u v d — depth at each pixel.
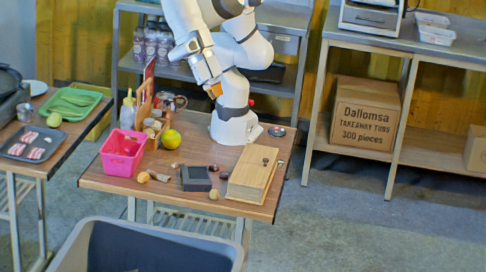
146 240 1.588
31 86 2.866
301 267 3.217
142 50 3.852
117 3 3.654
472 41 3.625
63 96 2.811
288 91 3.738
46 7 4.207
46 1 4.191
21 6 4.456
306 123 4.261
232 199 2.265
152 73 2.721
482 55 3.434
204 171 2.355
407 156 3.770
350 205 3.748
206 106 4.061
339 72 4.106
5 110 2.503
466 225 3.675
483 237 3.582
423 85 4.046
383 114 3.689
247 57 2.458
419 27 3.546
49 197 3.495
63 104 2.751
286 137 2.709
